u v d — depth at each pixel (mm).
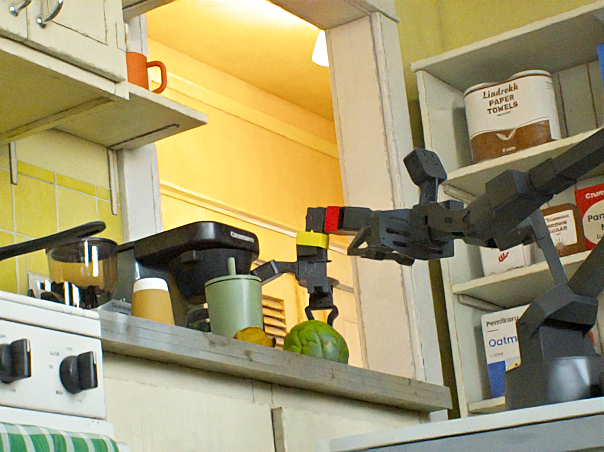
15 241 2697
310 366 2206
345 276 6398
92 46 2464
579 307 1902
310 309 2577
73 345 1769
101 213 2912
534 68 4099
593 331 3950
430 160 2106
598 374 1871
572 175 1949
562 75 4126
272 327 5939
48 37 2376
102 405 1787
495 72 4098
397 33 4108
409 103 4116
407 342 3806
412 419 2506
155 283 2151
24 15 2341
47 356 1728
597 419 1657
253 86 6187
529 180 1958
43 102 2552
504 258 3892
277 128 6237
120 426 1862
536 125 3912
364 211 2546
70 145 2887
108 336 1848
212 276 2641
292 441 2163
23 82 2466
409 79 4150
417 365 3787
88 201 2888
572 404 1667
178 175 5611
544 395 1852
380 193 3924
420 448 1706
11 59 2348
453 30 4379
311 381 2214
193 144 5738
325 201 6448
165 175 5544
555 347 1906
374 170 3946
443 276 3884
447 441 1699
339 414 2323
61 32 2406
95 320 1813
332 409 2310
